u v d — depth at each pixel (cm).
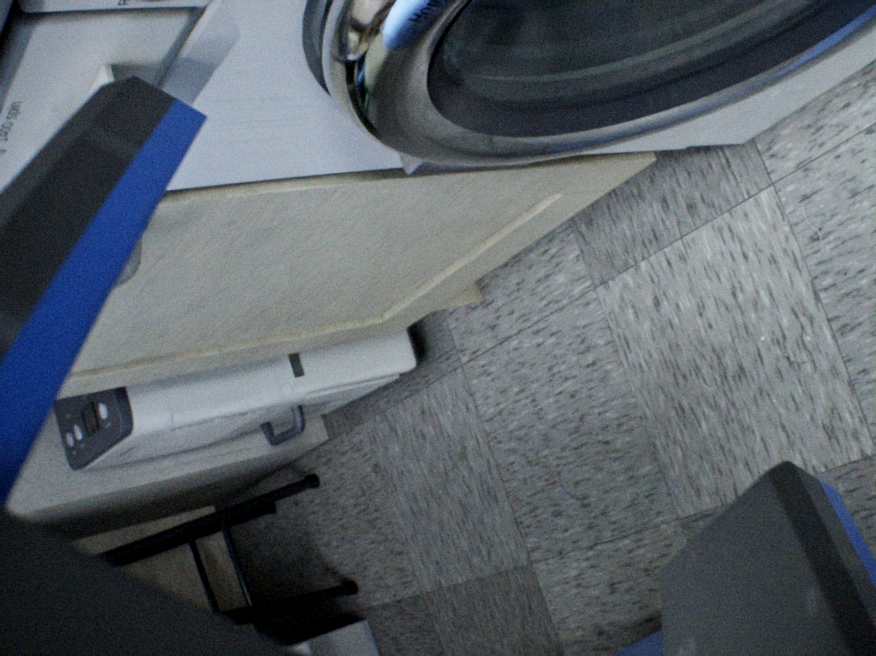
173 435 141.4
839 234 104.1
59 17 45.6
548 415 143.6
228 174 71.7
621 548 136.3
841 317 105.4
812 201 106.0
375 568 185.1
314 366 148.2
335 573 196.8
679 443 125.9
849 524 9.7
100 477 164.2
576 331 136.9
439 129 65.3
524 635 155.1
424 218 98.5
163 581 223.2
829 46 72.8
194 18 51.5
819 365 108.5
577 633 145.6
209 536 233.0
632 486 133.2
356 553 189.4
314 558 202.3
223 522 184.2
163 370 116.2
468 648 166.9
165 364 113.9
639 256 126.4
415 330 164.3
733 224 114.7
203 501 221.5
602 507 138.0
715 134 102.9
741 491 119.4
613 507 136.4
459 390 158.0
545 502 146.8
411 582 176.7
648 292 126.2
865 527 106.3
